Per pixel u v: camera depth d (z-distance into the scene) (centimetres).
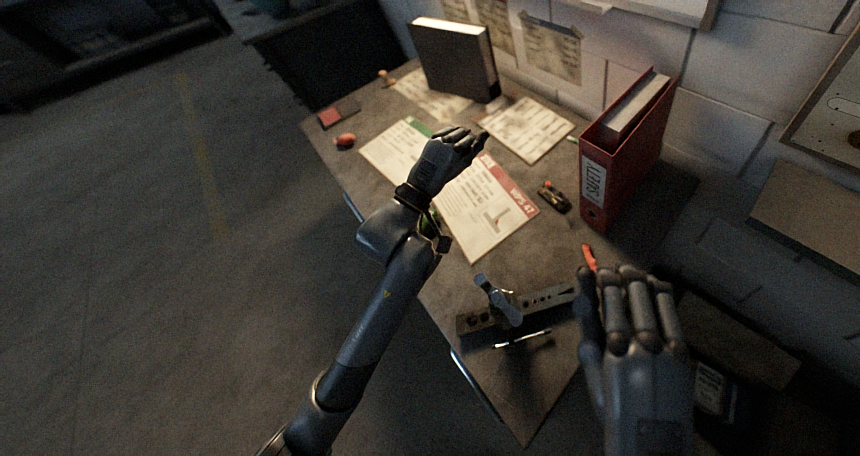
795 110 58.2
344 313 140.2
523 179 90.1
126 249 177.6
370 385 120.6
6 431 123.2
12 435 122.1
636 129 57.8
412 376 121.1
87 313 153.6
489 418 110.1
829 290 77.3
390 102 123.7
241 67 319.3
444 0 128.2
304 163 210.6
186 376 129.7
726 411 96.8
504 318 59.0
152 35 347.9
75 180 224.6
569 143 97.9
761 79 59.2
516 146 98.9
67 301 159.3
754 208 58.6
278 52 164.8
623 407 21.6
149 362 135.0
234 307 147.6
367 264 155.2
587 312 25.3
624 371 22.2
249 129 244.1
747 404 97.3
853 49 44.8
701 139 77.6
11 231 197.0
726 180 79.7
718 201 86.2
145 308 152.1
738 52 59.2
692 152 82.2
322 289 148.9
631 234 75.2
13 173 238.3
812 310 85.5
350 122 117.6
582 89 99.3
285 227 176.1
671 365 22.3
